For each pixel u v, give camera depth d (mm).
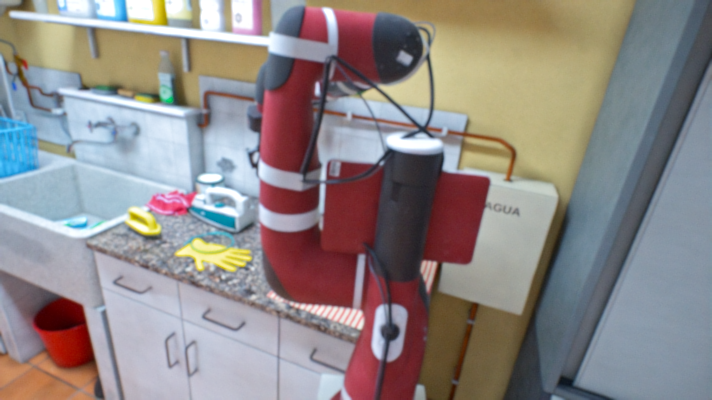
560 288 1082
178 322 1236
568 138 1169
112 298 1330
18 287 1693
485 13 1138
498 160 1266
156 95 1645
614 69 1040
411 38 553
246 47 1464
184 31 1245
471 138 1274
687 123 741
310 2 1317
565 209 1241
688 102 749
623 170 809
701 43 713
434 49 1223
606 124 1000
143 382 1446
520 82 1165
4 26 1915
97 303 1380
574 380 1041
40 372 1749
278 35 510
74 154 2052
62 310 1871
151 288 1223
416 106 1304
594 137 1085
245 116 1559
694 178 767
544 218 1136
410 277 574
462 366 1596
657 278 853
